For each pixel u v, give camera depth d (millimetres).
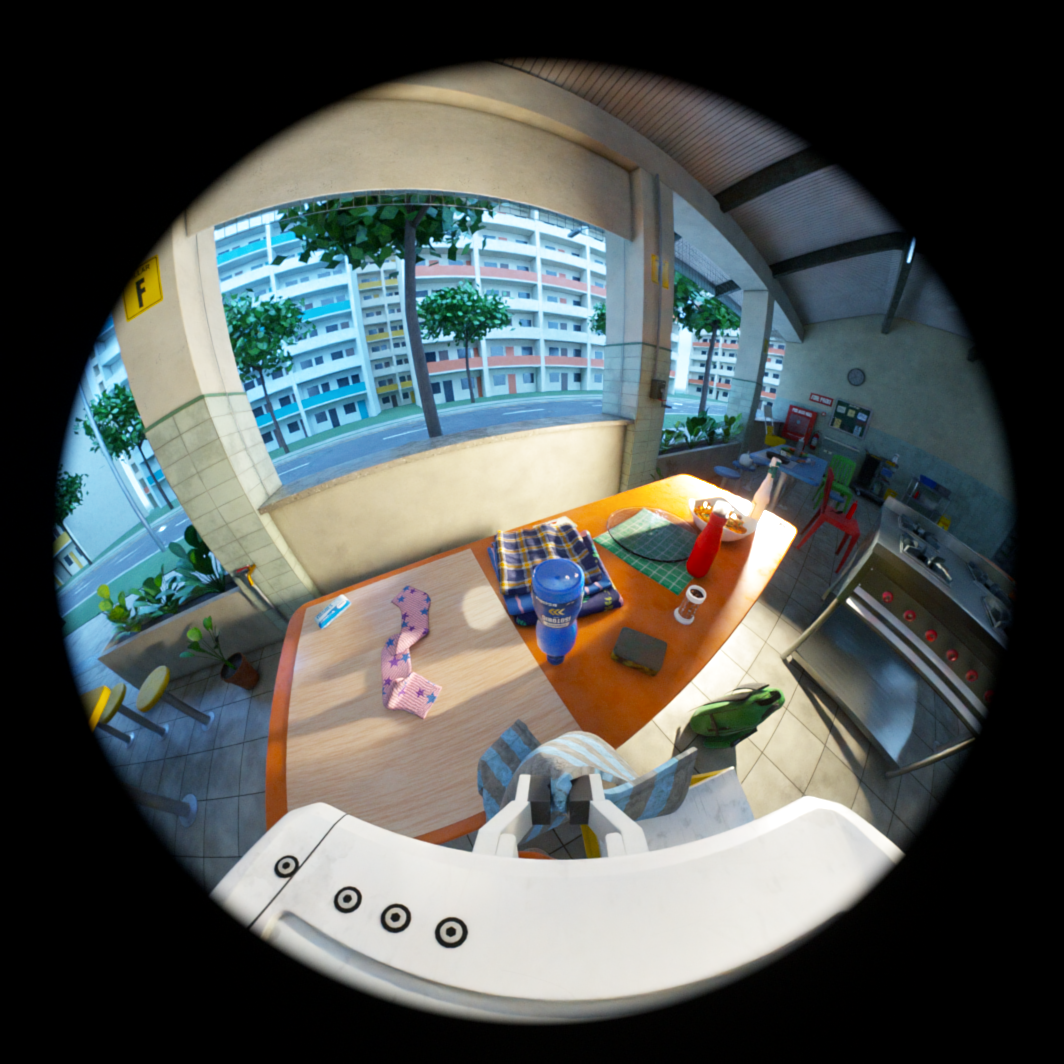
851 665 701
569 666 420
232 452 647
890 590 440
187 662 722
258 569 908
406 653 436
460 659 435
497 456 1484
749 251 1221
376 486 1194
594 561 585
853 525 1249
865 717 472
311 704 323
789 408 3802
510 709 358
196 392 407
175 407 362
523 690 385
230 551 774
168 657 608
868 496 2833
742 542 684
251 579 824
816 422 3472
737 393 2853
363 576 1401
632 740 816
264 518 862
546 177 578
